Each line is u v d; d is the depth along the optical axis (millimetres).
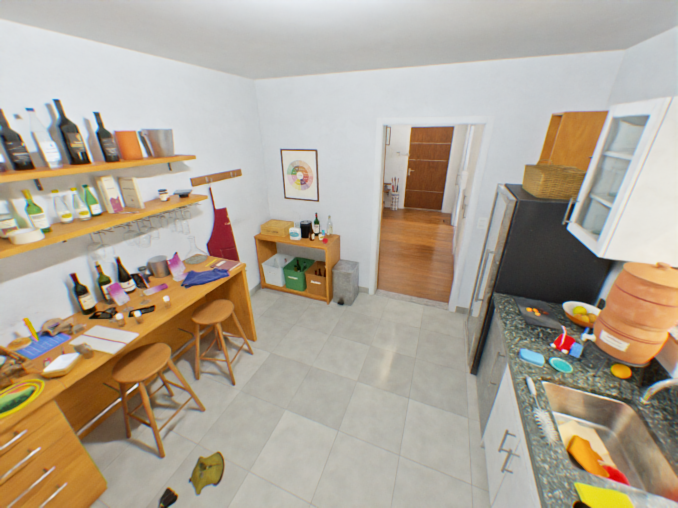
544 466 980
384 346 2729
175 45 1785
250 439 1920
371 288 3535
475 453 1830
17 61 1414
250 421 2038
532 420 1133
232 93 2788
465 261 2957
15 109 1431
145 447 1876
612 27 1510
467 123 2470
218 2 1181
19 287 1539
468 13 1312
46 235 1447
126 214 1795
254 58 2129
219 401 2189
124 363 1747
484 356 2120
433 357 2595
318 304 3386
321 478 1704
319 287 3358
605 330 1273
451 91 2423
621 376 1300
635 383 1293
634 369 1368
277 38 1659
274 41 1716
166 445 1887
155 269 2171
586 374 1342
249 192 3249
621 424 1244
